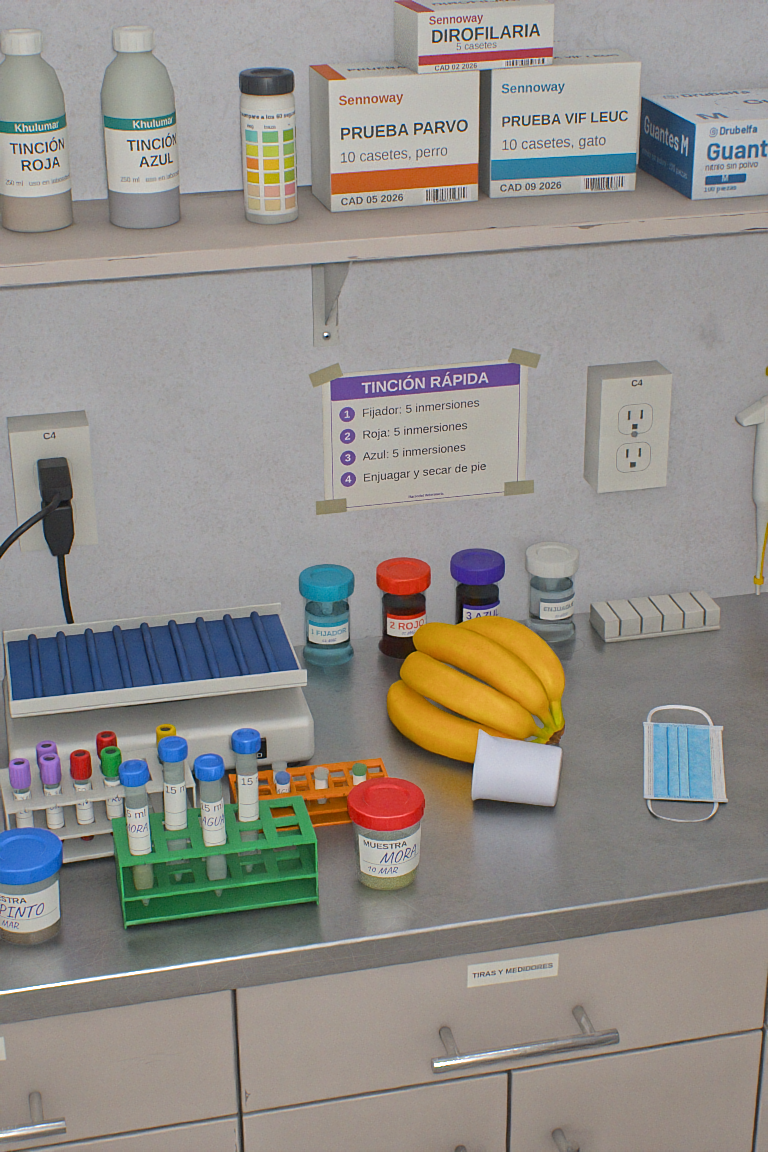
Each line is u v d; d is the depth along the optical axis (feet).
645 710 5.783
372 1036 4.941
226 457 5.912
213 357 5.769
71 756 4.994
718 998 5.156
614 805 5.300
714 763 5.492
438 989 4.927
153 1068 4.824
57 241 5.077
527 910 4.855
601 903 4.883
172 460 5.875
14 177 5.096
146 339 5.698
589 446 6.129
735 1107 5.336
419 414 5.995
